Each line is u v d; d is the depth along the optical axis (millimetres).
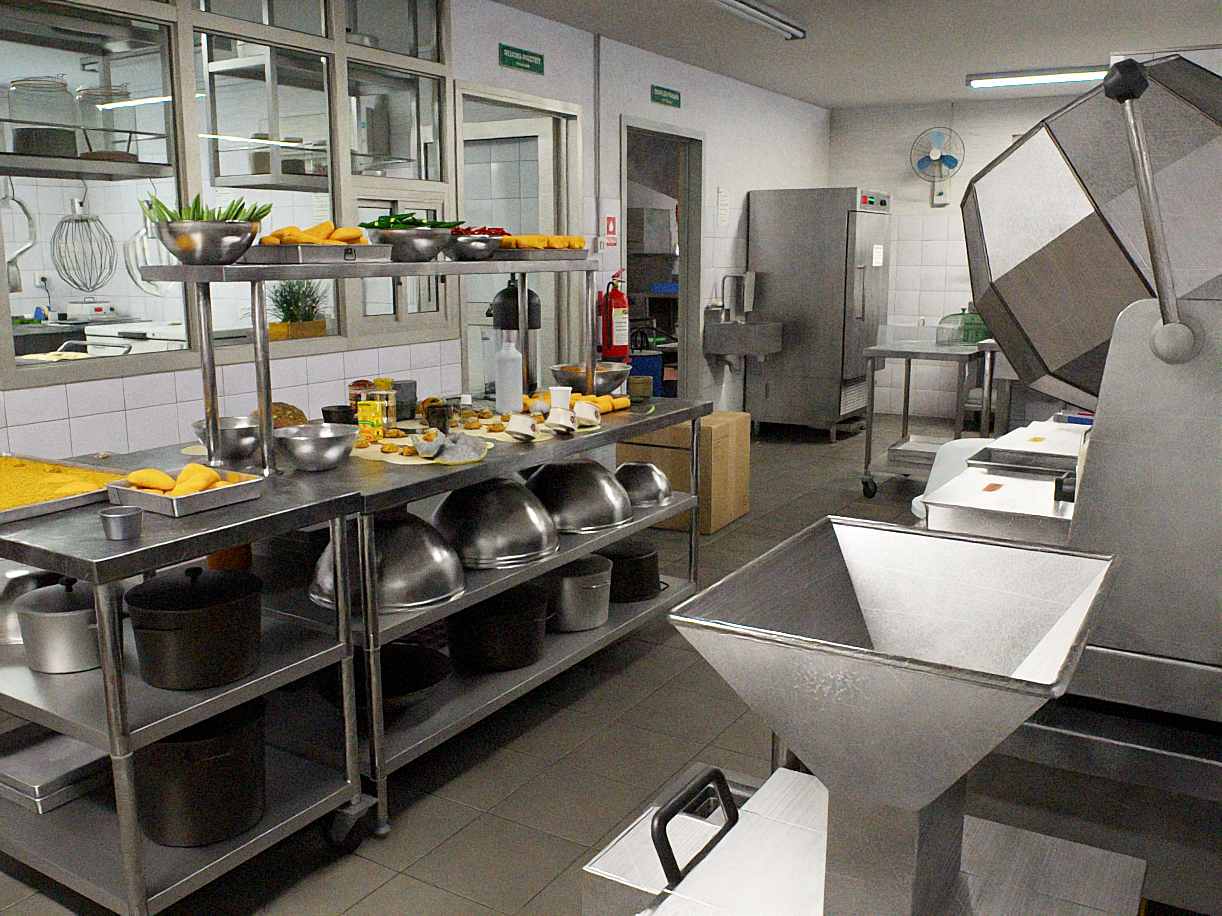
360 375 4393
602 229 5880
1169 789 955
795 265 7349
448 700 2758
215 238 2323
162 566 1826
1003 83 6848
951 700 562
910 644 798
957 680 545
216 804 2051
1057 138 1030
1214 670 956
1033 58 6276
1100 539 990
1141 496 965
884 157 8534
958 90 7559
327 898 2203
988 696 546
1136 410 956
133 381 3494
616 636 3288
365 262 2674
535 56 5194
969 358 5357
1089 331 1034
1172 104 996
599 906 805
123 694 1800
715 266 7131
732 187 7248
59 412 3282
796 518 5371
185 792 2023
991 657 768
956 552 806
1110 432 971
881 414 8799
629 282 13022
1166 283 896
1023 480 1800
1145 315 940
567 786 2676
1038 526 1573
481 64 4862
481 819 2518
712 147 6934
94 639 2090
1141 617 982
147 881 1941
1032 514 1569
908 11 5076
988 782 1110
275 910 2160
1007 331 1151
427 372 4749
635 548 3628
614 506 3246
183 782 2017
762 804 876
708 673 3397
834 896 684
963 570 799
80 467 2368
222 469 2437
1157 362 941
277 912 2153
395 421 3091
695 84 6651
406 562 2516
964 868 782
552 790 2656
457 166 4776
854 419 7912
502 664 2942
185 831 2042
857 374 7401
